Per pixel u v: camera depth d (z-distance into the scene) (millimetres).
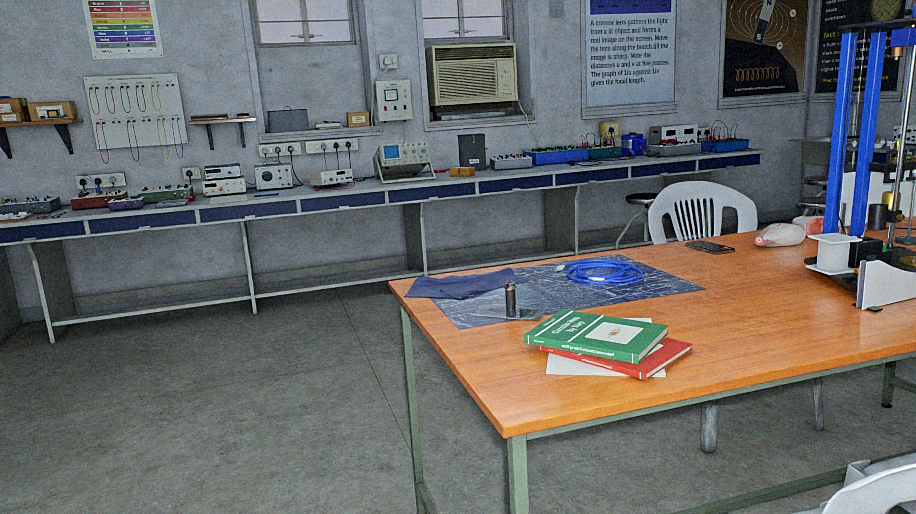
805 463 2209
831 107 5514
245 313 4169
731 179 5672
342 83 4820
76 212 3818
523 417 1046
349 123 4642
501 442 2448
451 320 1513
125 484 2327
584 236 5316
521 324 1464
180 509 2160
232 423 2724
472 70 4899
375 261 4834
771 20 5448
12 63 3944
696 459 2266
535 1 4819
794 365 1177
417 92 4700
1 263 4037
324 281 4788
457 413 2690
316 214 4668
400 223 4868
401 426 2612
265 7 4629
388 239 4866
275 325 3906
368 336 3630
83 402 3015
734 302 1526
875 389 2693
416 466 1980
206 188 4130
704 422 2300
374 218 4801
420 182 4266
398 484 2221
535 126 5026
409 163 4330
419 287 1783
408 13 4565
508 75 4960
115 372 3342
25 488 2344
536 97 4979
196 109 4292
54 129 4079
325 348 3491
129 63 4124
